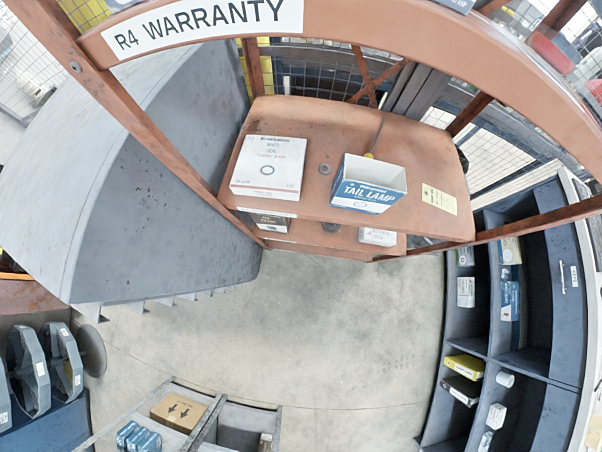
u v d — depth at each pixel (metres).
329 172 0.419
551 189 0.412
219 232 0.515
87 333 0.939
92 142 0.166
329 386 0.976
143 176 0.210
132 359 0.952
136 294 0.213
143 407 0.832
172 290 0.308
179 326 1.065
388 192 0.283
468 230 0.387
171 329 1.054
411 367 0.998
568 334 0.252
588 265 0.233
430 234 0.385
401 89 0.428
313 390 0.967
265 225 0.661
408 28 0.056
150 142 0.168
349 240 0.762
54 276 0.111
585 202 0.114
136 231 0.212
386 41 0.066
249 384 0.970
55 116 0.205
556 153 0.355
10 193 0.145
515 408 0.447
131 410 0.519
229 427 0.785
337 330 1.094
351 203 0.358
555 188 0.392
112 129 0.170
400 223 0.389
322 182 0.414
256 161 0.384
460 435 0.681
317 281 1.188
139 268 0.221
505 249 0.705
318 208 0.395
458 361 0.805
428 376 0.967
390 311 1.127
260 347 1.053
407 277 1.196
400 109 0.492
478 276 1.074
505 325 0.624
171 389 0.840
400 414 0.883
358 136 0.460
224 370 0.992
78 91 0.228
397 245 0.758
